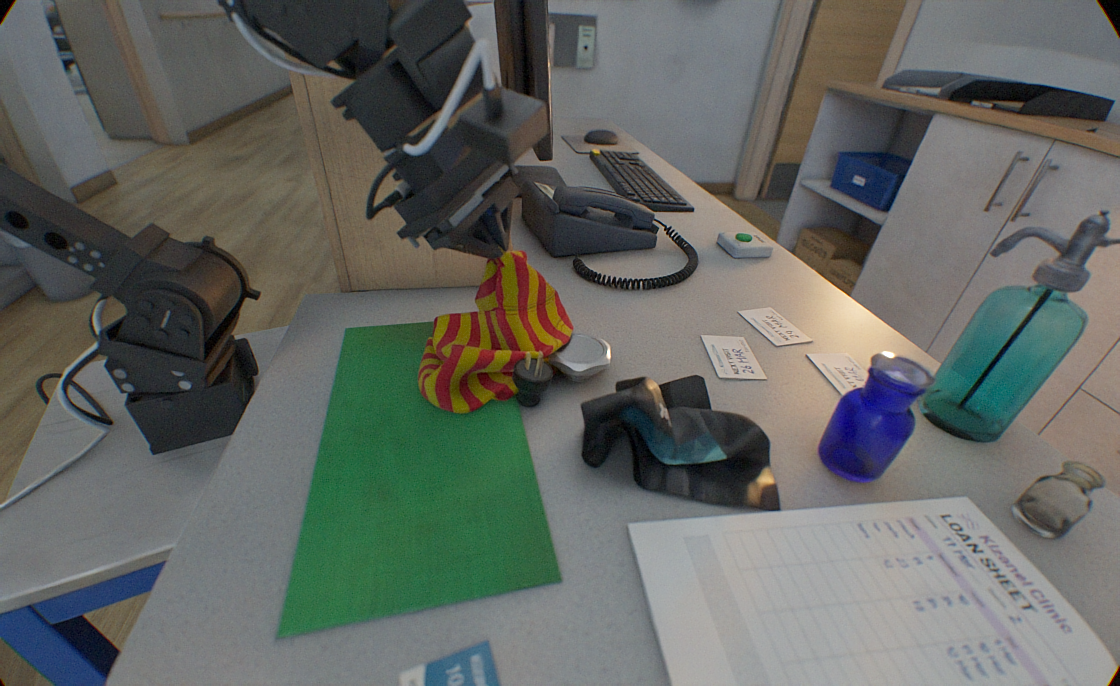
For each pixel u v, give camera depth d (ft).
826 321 2.133
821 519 1.239
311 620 0.987
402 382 1.624
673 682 0.916
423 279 2.157
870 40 9.991
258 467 1.311
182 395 1.511
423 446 1.394
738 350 1.894
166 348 1.409
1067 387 4.127
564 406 1.581
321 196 1.890
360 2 1.027
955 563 1.155
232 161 12.110
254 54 17.778
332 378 1.635
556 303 1.758
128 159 11.761
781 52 9.846
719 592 1.066
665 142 10.997
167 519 1.384
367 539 1.143
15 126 8.357
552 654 0.966
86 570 1.250
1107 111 4.608
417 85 1.160
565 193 2.394
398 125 1.183
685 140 11.049
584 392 1.645
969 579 1.123
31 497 1.417
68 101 9.138
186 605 1.007
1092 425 3.963
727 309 2.174
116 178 10.581
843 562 1.142
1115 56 4.643
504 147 0.986
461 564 1.104
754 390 1.702
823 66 10.131
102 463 1.534
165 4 12.432
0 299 6.127
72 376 1.367
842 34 9.829
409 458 1.354
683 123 10.818
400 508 1.218
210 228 8.602
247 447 1.366
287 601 1.015
